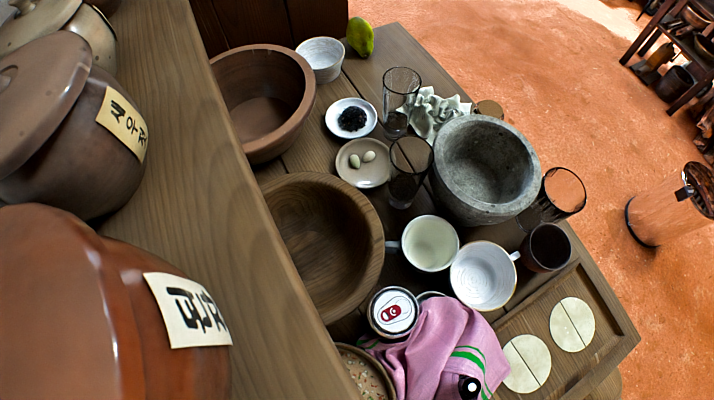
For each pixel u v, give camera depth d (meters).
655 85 1.576
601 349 0.433
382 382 0.384
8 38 0.125
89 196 0.126
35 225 0.060
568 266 0.476
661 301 1.061
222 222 0.161
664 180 1.015
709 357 0.954
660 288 1.084
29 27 0.128
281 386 0.131
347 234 0.487
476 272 0.487
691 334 0.999
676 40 1.241
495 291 0.471
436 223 0.460
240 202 0.165
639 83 1.567
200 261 0.152
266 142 0.452
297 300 0.147
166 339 0.077
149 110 0.191
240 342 0.138
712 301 1.052
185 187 0.168
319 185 0.471
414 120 0.602
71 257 0.058
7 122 0.085
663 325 1.021
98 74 0.124
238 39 0.657
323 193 0.481
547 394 0.410
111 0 0.227
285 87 0.590
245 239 0.158
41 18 0.131
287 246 0.489
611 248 1.154
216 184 0.169
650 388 0.925
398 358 0.412
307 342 0.139
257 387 0.130
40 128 0.090
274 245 0.157
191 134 0.183
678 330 1.010
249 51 0.536
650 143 1.384
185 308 0.089
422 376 0.365
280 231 0.494
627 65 1.626
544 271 0.443
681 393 0.906
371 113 0.600
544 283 0.487
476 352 0.371
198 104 0.192
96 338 0.052
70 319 0.051
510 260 0.449
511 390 0.414
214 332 0.099
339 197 0.473
